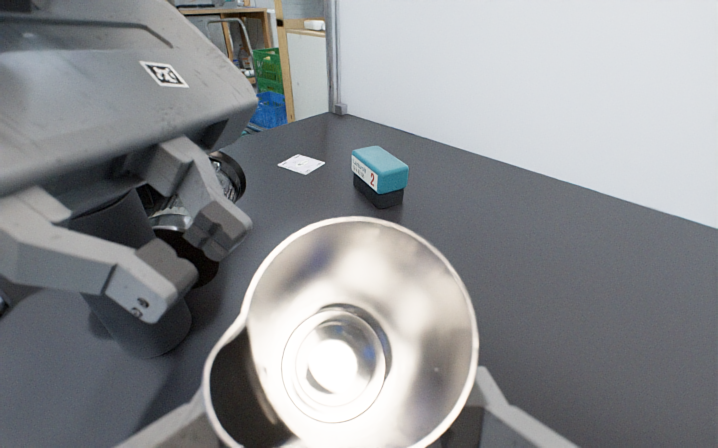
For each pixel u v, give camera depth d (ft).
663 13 1.540
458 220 1.773
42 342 1.142
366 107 3.065
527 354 1.124
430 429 0.226
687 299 1.334
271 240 1.616
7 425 0.926
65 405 0.972
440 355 0.311
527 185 2.099
